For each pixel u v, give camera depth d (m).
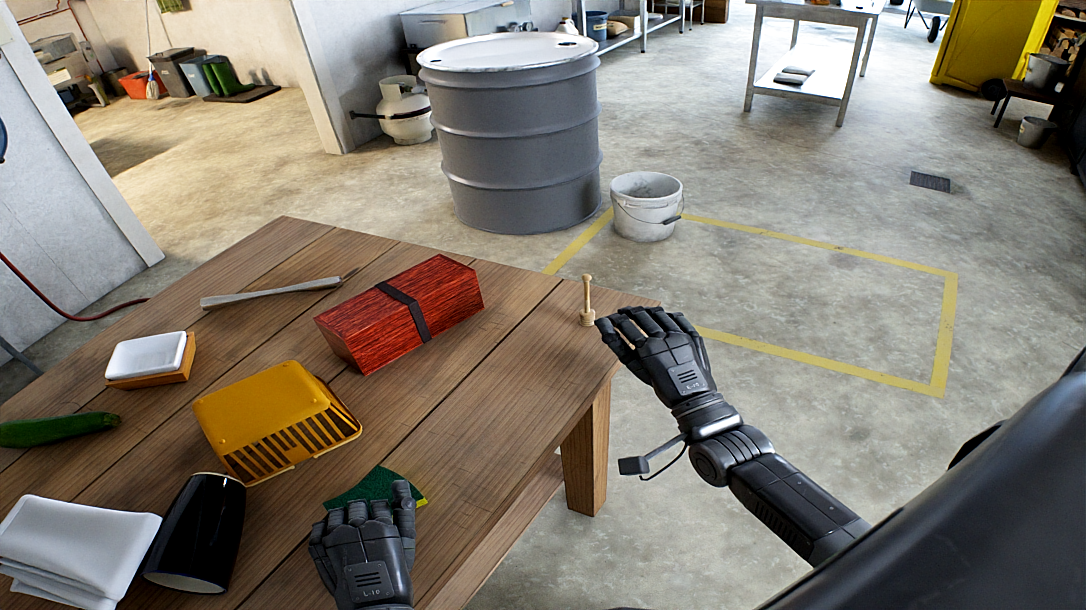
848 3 2.746
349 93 3.080
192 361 0.821
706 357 0.665
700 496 1.463
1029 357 1.723
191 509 0.545
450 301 0.809
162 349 0.816
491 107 1.959
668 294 2.096
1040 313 1.881
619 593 1.271
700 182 2.719
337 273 0.973
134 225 2.343
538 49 2.066
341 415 0.676
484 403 0.735
